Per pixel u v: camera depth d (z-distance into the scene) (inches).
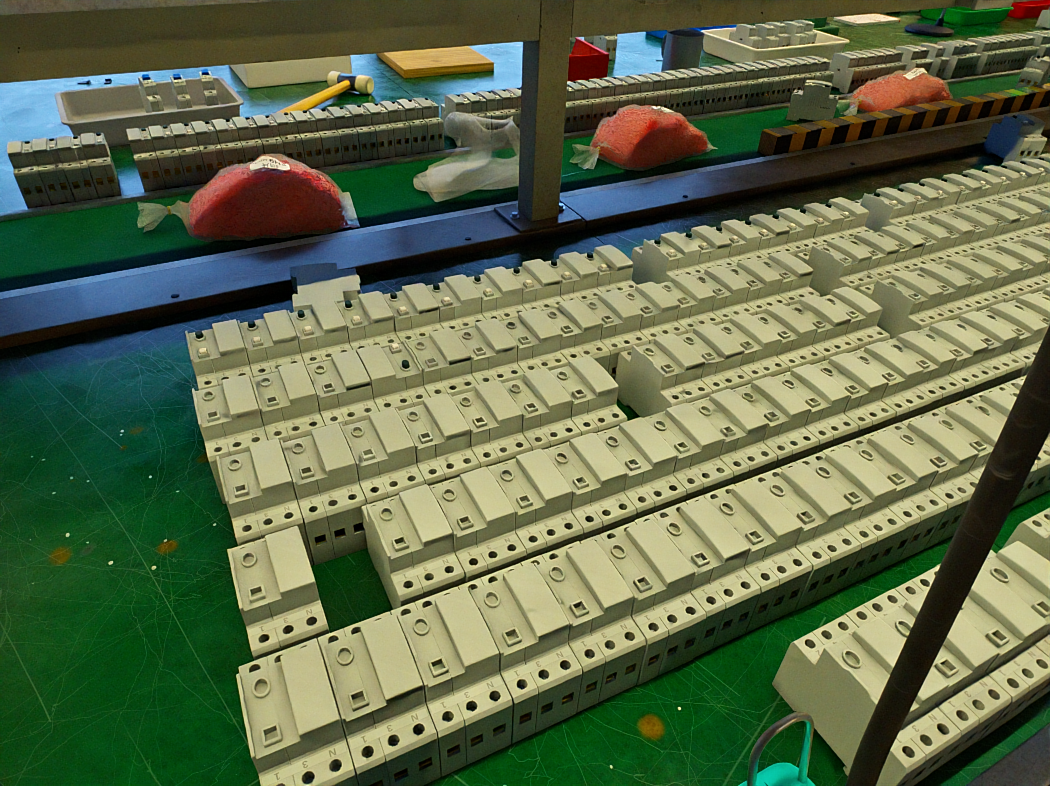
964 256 31.56
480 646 14.55
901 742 14.10
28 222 34.61
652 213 37.83
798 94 51.02
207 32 24.53
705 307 26.50
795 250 31.21
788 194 41.01
